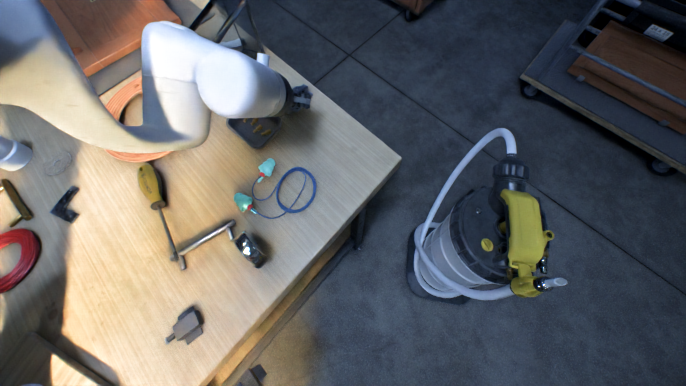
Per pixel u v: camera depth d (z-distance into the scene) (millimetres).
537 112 1702
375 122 1692
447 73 1858
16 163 569
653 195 1452
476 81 1822
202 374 416
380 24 2090
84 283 476
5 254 501
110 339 439
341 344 1183
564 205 1437
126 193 550
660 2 1186
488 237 756
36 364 412
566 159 1555
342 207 528
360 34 2045
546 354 1153
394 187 1499
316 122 618
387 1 2211
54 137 613
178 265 487
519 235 643
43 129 623
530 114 1696
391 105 1747
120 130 244
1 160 550
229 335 438
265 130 606
